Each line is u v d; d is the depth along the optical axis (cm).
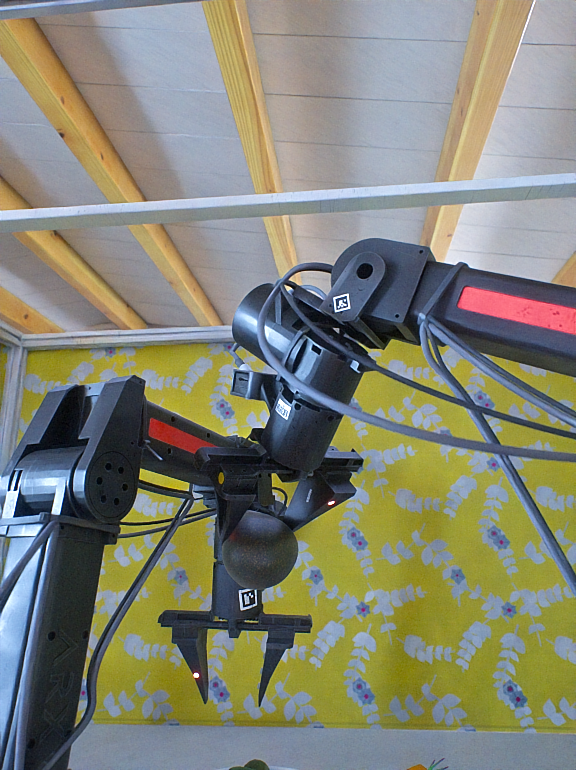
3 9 45.7
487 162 165.3
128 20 136.1
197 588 112.9
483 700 103.1
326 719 104.7
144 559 115.4
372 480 115.1
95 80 157.8
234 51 124.0
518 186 75.0
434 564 109.8
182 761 90.2
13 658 36.0
